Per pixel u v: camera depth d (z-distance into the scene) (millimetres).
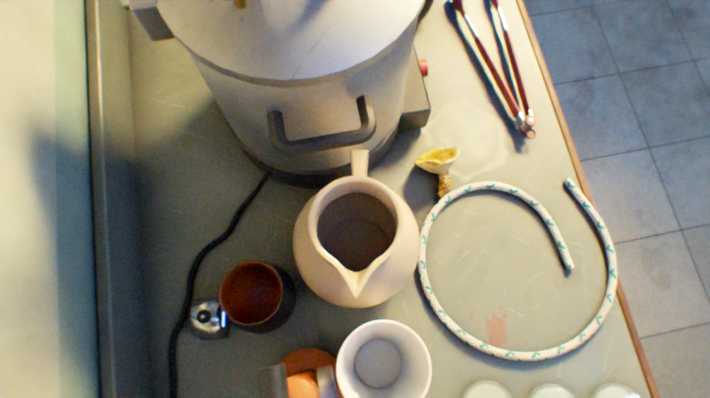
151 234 603
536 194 629
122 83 631
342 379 451
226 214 613
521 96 656
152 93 660
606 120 1664
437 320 579
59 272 441
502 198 626
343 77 375
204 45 365
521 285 594
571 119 1662
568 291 592
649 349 1442
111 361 474
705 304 1484
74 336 446
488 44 694
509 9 713
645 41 1762
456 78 676
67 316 441
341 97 412
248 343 567
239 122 488
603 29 1773
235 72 364
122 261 535
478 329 577
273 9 359
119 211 551
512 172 637
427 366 446
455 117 659
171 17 373
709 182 1604
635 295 1488
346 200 580
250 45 358
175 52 680
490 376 562
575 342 565
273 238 605
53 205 452
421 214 618
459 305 585
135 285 557
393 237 585
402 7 376
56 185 463
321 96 401
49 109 476
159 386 551
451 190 628
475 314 582
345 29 361
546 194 629
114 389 467
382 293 490
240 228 608
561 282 596
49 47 498
